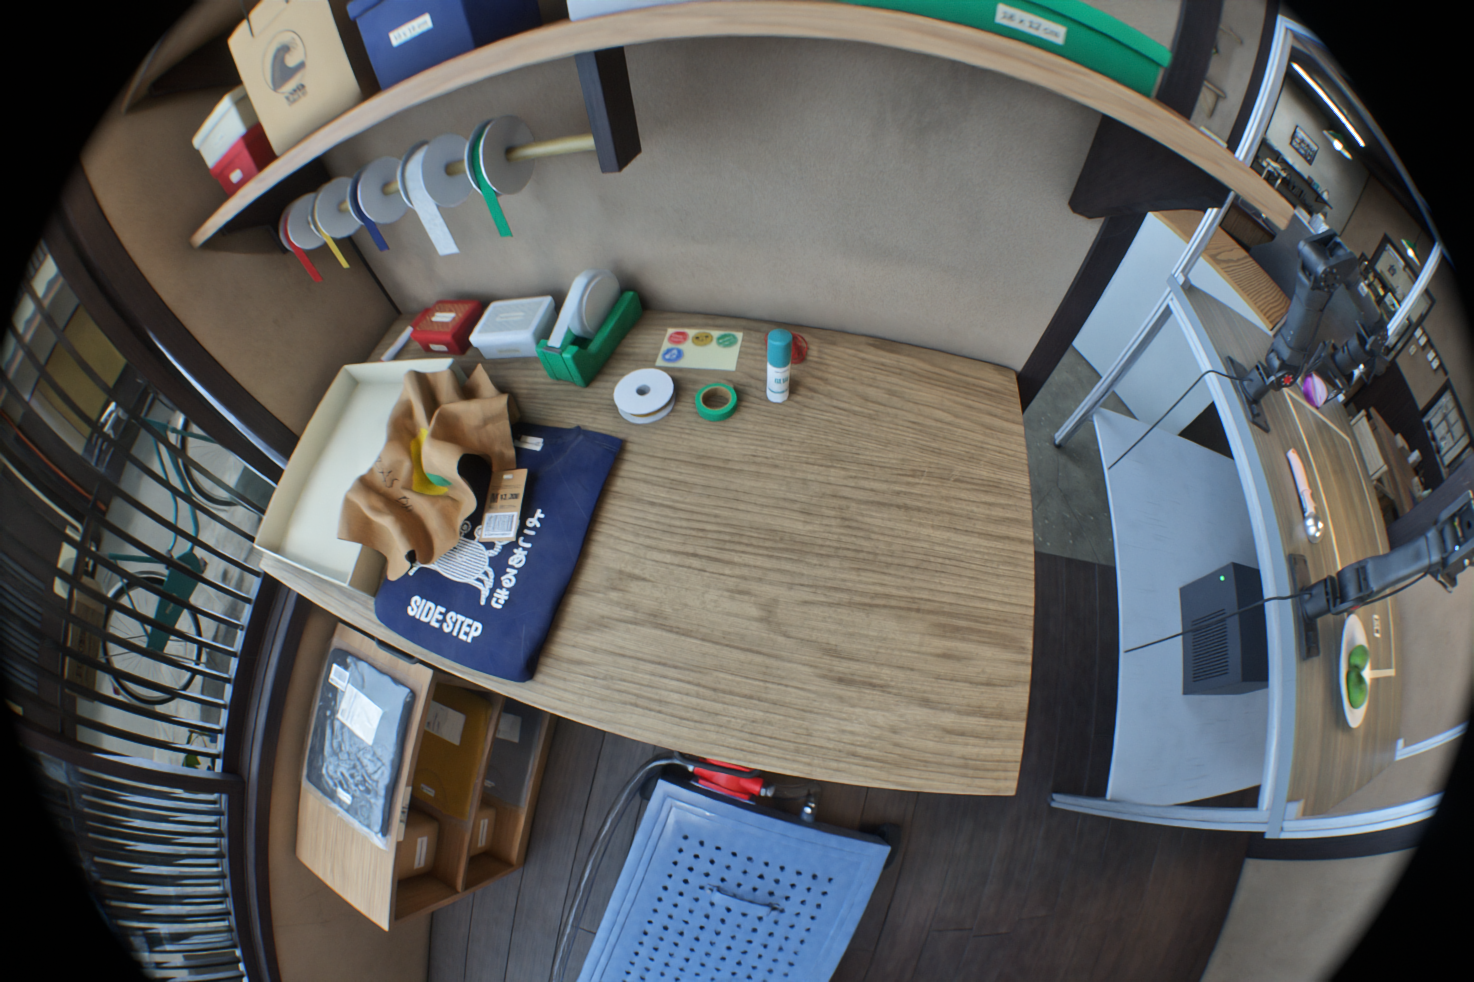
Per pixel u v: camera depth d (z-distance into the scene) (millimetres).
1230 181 95
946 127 296
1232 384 554
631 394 519
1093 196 266
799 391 535
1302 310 312
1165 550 996
